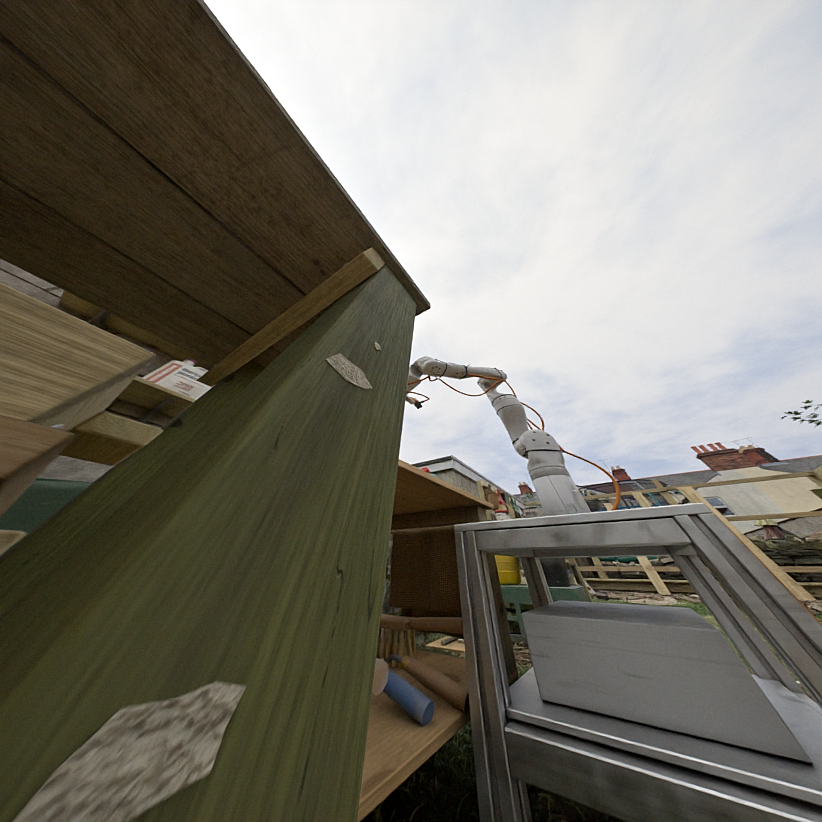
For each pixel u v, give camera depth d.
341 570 0.064
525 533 0.384
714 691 0.246
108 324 0.951
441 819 0.301
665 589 3.228
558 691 0.297
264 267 0.275
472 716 0.282
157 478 0.075
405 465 0.428
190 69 0.166
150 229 0.245
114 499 0.214
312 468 0.071
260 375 0.129
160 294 0.303
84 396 0.088
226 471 0.053
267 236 0.250
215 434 0.076
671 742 0.229
